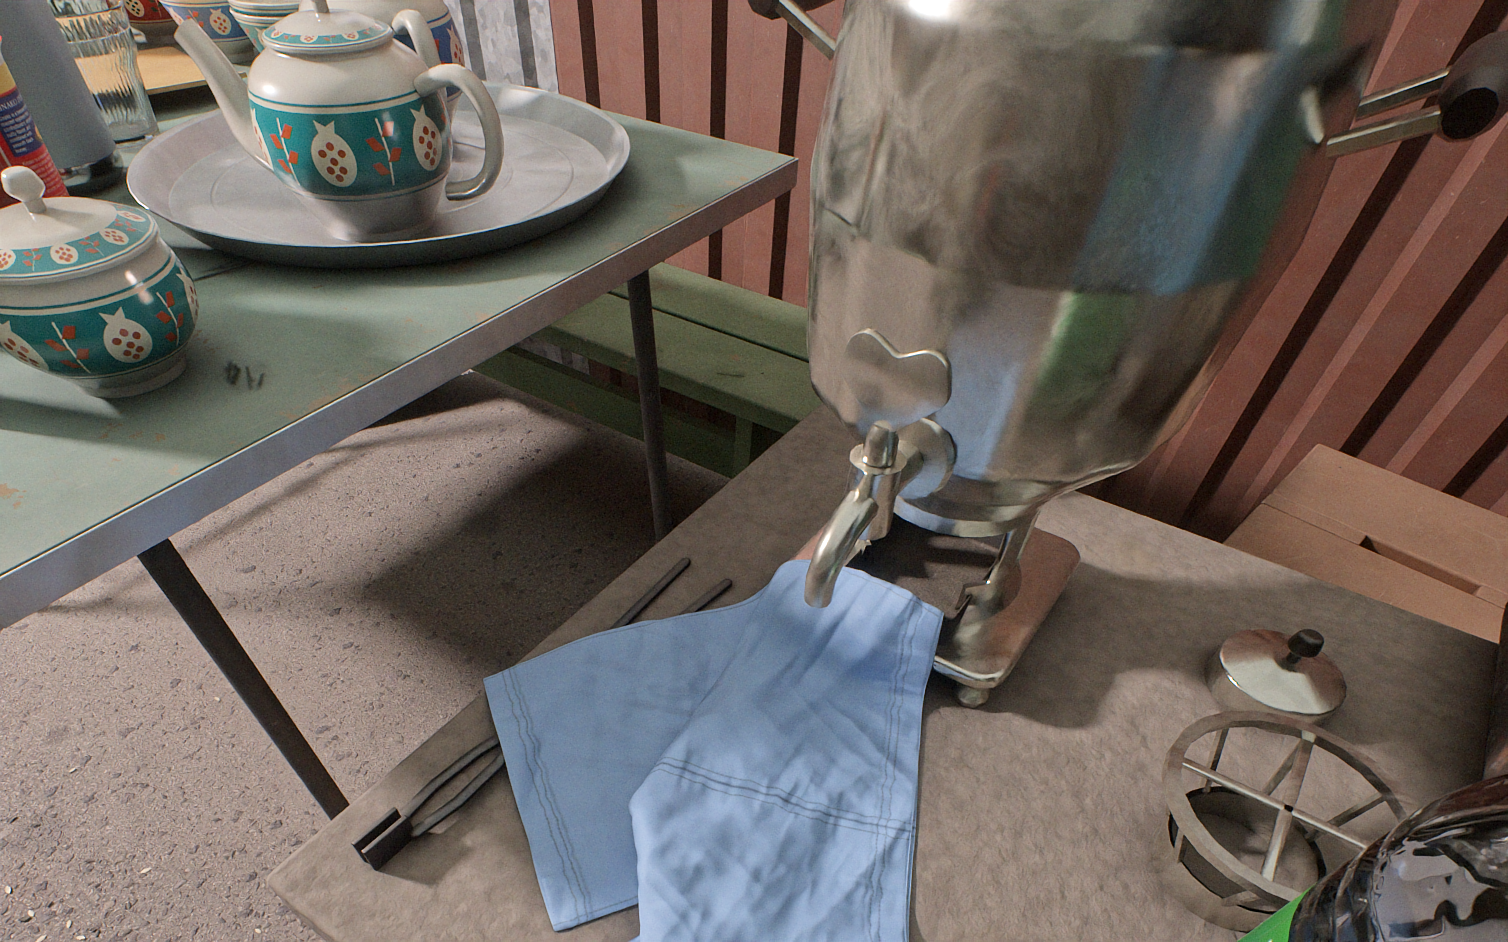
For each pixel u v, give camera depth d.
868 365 0.329
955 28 0.277
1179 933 0.425
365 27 0.493
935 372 0.314
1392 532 0.850
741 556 0.610
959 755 0.496
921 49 0.288
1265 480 1.098
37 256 0.377
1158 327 0.322
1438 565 0.819
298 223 0.580
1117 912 0.432
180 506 0.398
